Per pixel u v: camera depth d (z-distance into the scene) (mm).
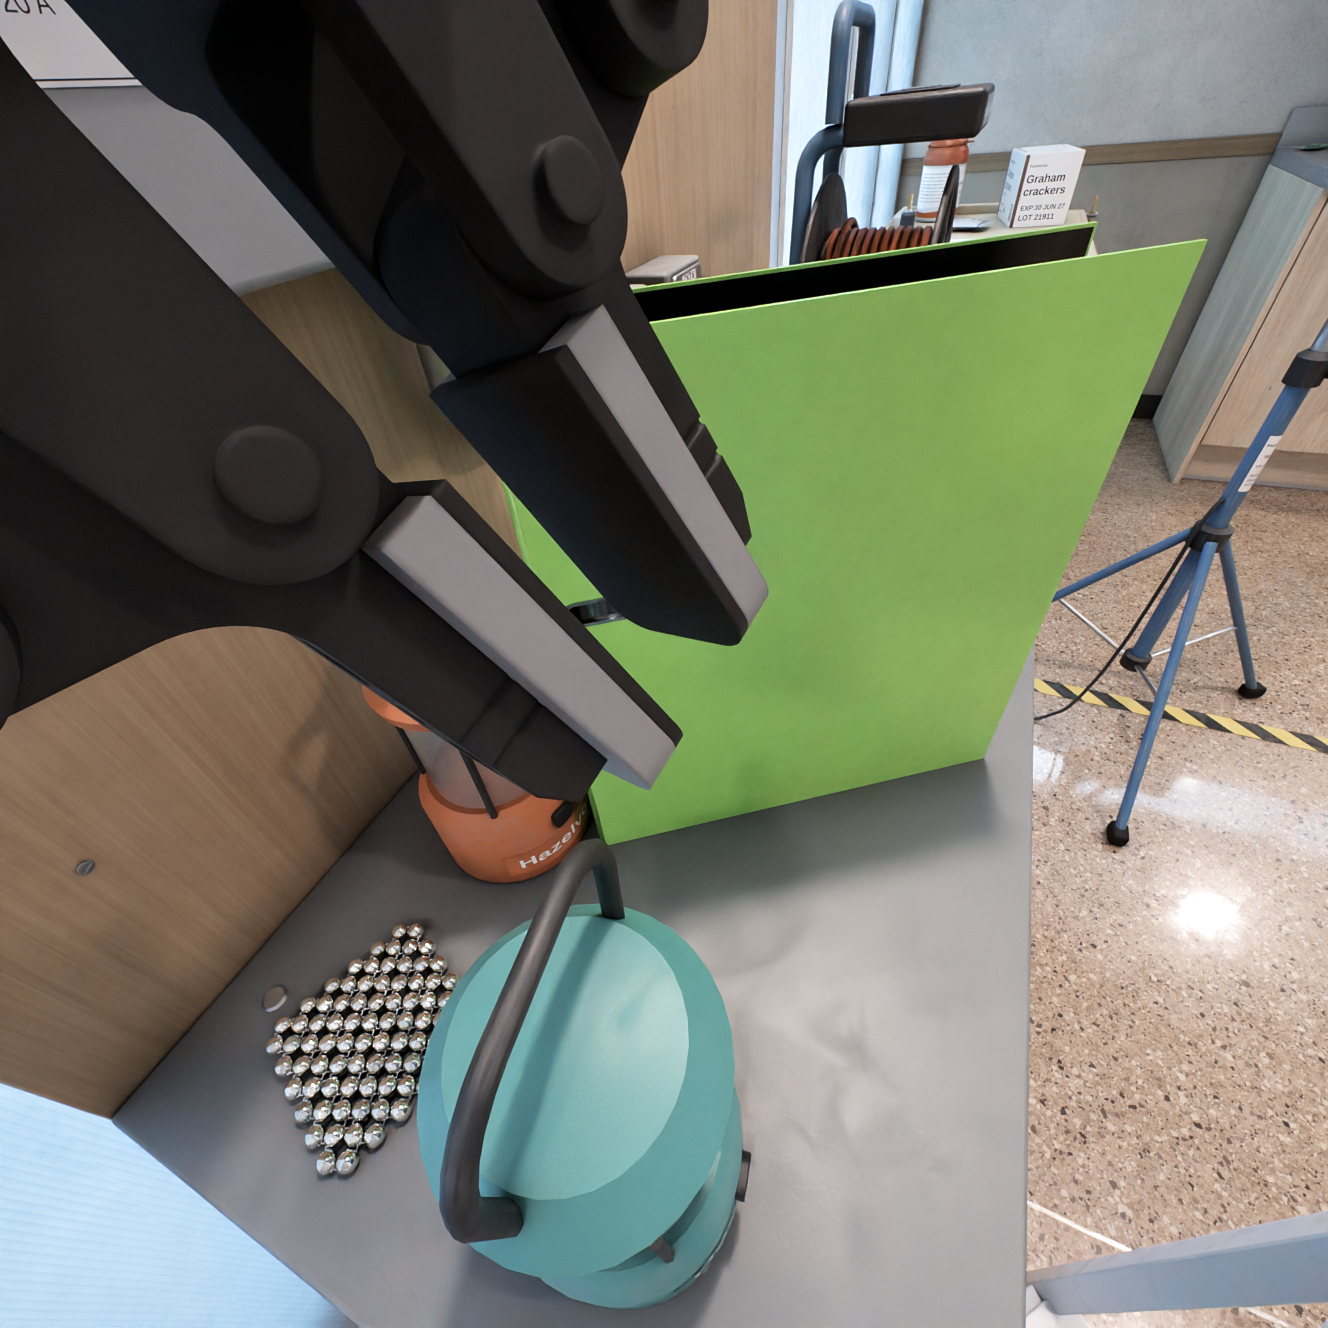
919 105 585
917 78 2292
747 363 230
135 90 159
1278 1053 969
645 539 62
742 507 70
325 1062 330
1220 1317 774
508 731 53
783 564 295
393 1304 265
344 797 427
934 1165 284
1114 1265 568
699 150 692
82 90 151
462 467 461
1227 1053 975
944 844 401
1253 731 1420
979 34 2160
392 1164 301
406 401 401
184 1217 493
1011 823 408
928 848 400
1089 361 259
